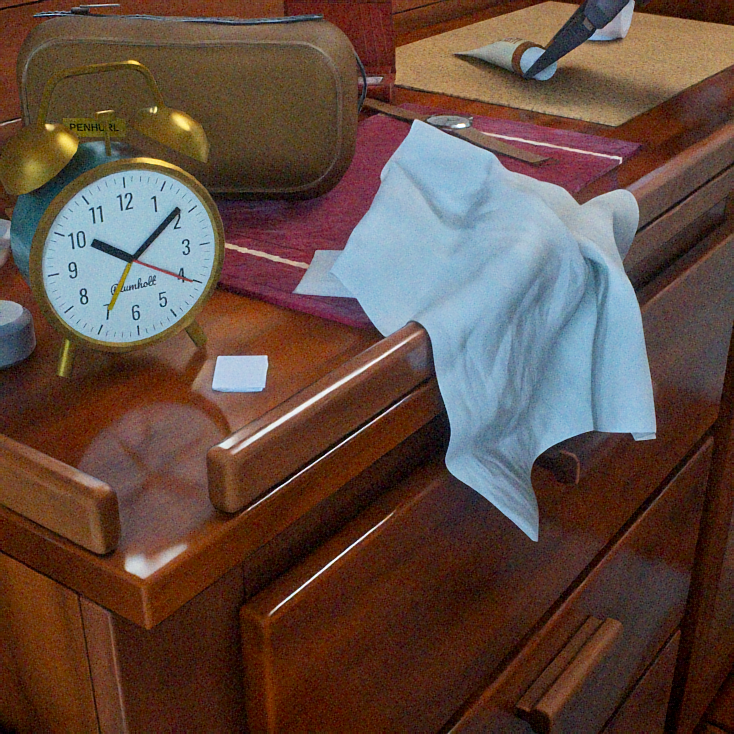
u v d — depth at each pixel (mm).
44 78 746
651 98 1079
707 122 1019
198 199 572
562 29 1140
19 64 756
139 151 578
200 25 763
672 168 804
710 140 863
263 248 738
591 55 1235
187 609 510
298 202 814
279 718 562
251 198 797
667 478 1028
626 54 1242
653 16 1434
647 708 1177
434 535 648
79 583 472
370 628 615
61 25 751
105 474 513
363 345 626
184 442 537
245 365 600
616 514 909
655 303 848
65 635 496
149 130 556
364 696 632
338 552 574
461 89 1101
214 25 766
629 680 1085
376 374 544
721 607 1358
